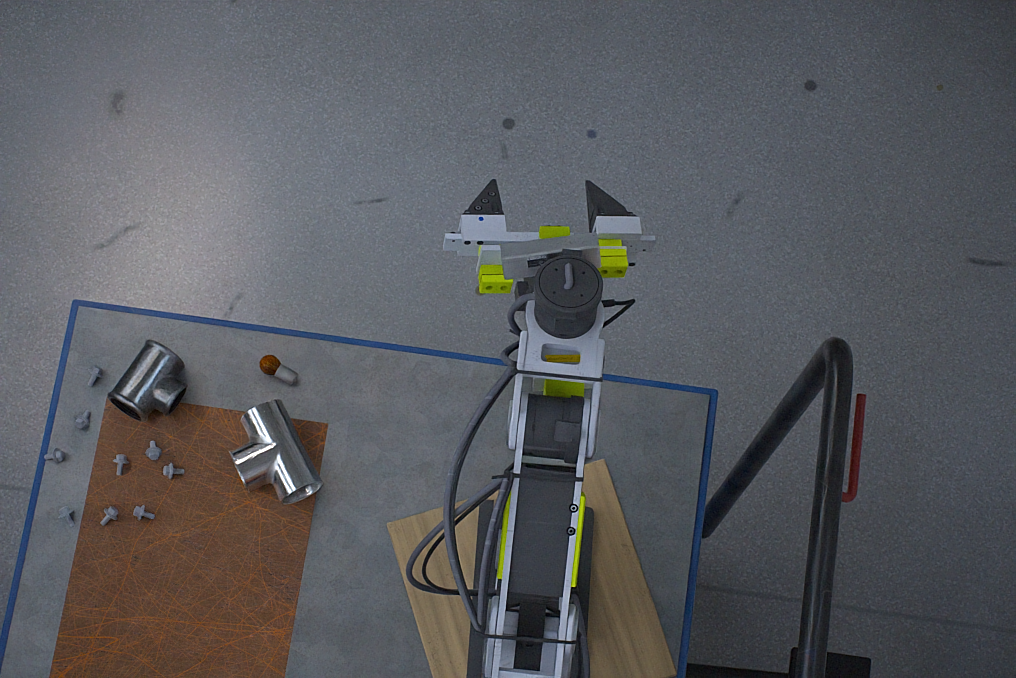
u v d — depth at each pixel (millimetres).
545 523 2131
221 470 2626
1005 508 3276
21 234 3383
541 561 2132
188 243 3383
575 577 2131
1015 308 3374
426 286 3368
